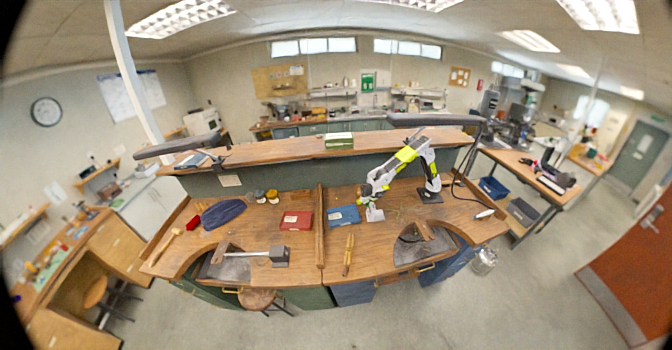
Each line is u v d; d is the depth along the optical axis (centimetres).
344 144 76.1
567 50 103.9
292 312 102.4
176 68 186.6
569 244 107.6
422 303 104.9
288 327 91.9
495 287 101.5
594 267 58.9
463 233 68.0
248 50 221.6
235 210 78.7
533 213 134.4
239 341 76.7
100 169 74.3
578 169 124.3
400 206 86.1
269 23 167.7
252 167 86.1
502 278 106.3
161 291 90.6
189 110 231.3
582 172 118.4
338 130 276.9
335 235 71.7
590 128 114.5
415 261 72.8
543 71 271.3
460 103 338.2
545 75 306.2
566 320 51.3
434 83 304.6
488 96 56.9
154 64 141.4
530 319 67.8
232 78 241.4
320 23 196.8
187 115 226.9
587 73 133.7
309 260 60.7
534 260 109.9
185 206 84.0
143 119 53.3
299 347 80.1
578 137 157.6
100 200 75.5
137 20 54.6
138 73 117.9
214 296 67.8
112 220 68.5
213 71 225.3
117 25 25.7
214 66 221.1
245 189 94.0
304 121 258.1
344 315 102.0
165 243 55.9
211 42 177.9
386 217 80.0
